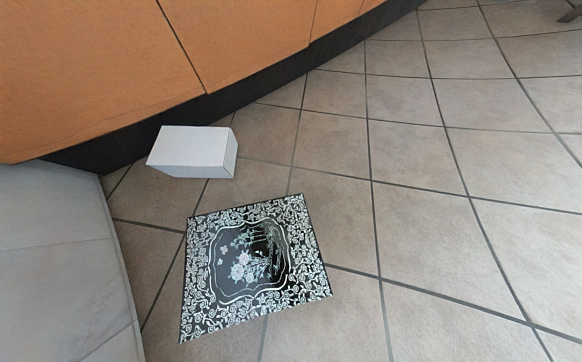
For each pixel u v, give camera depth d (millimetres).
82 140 360
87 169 451
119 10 262
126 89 333
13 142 315
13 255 280
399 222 436
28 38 246
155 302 366
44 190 365
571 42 721
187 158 400
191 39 333
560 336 358
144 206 456
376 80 684
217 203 458
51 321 269
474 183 484
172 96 393
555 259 409
